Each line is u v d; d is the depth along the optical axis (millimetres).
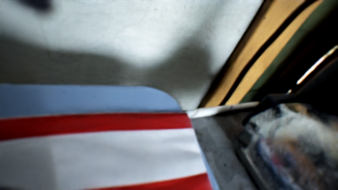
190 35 253
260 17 256
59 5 176
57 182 82
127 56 244
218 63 315
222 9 241
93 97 126
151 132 118
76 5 181
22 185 77
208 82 344
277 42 298
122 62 248
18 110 101
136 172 97
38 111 105
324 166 103
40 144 91
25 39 188
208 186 104
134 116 123
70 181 84
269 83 1523
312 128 113
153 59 262
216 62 311
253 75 344
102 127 109
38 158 86
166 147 113
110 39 219
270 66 1308
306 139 111
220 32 267
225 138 154
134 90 144
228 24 262
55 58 213
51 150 90
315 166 105
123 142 107
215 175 126
